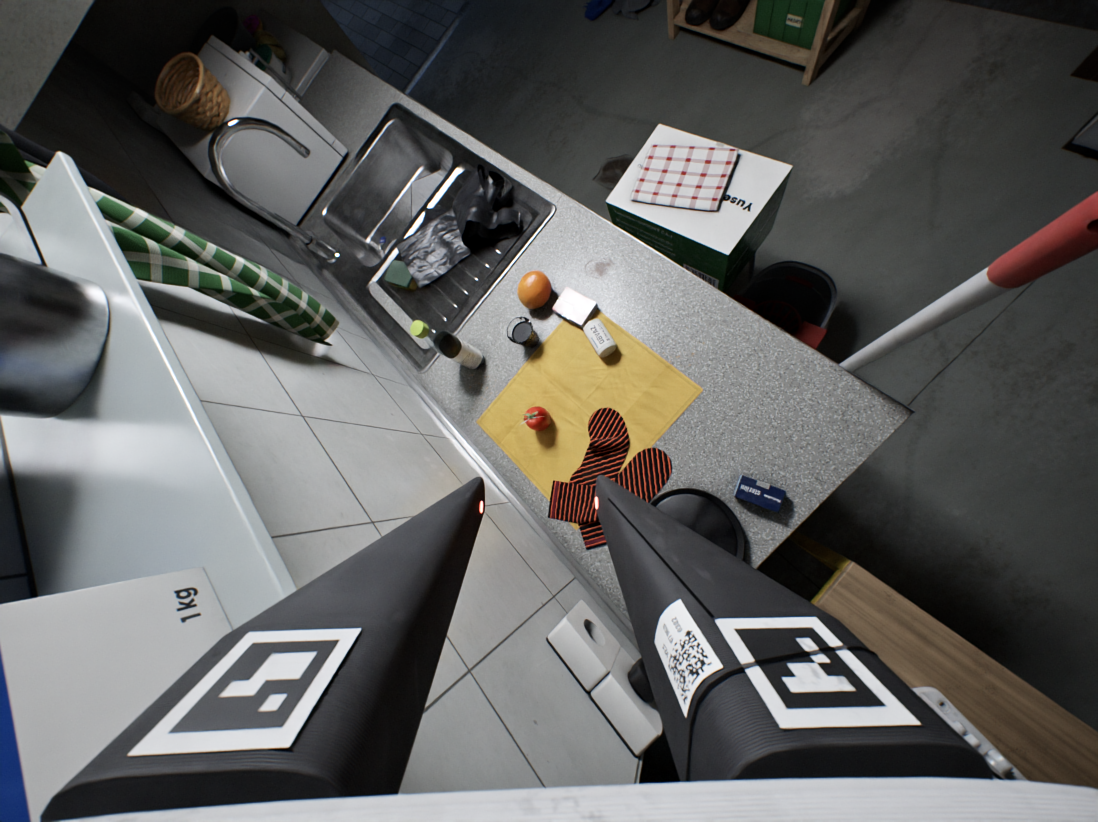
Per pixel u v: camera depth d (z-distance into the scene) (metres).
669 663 0.065
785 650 0.058
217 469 0.181
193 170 1.149
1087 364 1.165
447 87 2.385
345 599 0.070
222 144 0.846
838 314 1.416
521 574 0.594
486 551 0.576
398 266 1.030
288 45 1.488
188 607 0.155
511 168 0.991
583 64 2.042
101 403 0.228
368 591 0.072
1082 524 1.110
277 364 0.589
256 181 1.109
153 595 0.150
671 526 0.102
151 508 0.193
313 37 1.838
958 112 1.399
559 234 0.904
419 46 2.551
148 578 0.154
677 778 1.338
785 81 1.642
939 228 1.355
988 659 0.603
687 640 0.063
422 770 0.279
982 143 1.357
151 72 1.588
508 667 0.418
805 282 1.260
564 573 0.703
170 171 0.988
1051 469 1.151
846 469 0.628
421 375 0.974
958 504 1.208
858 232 1.441
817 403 0.658
